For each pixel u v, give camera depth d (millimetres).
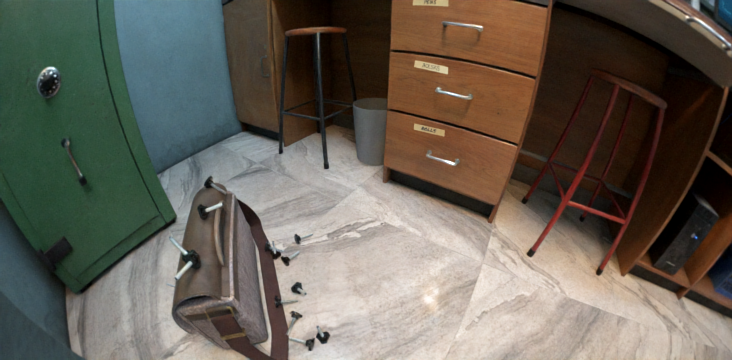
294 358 480
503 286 654
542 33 464
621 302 511
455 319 577
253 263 638
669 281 459
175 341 443
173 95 1069
